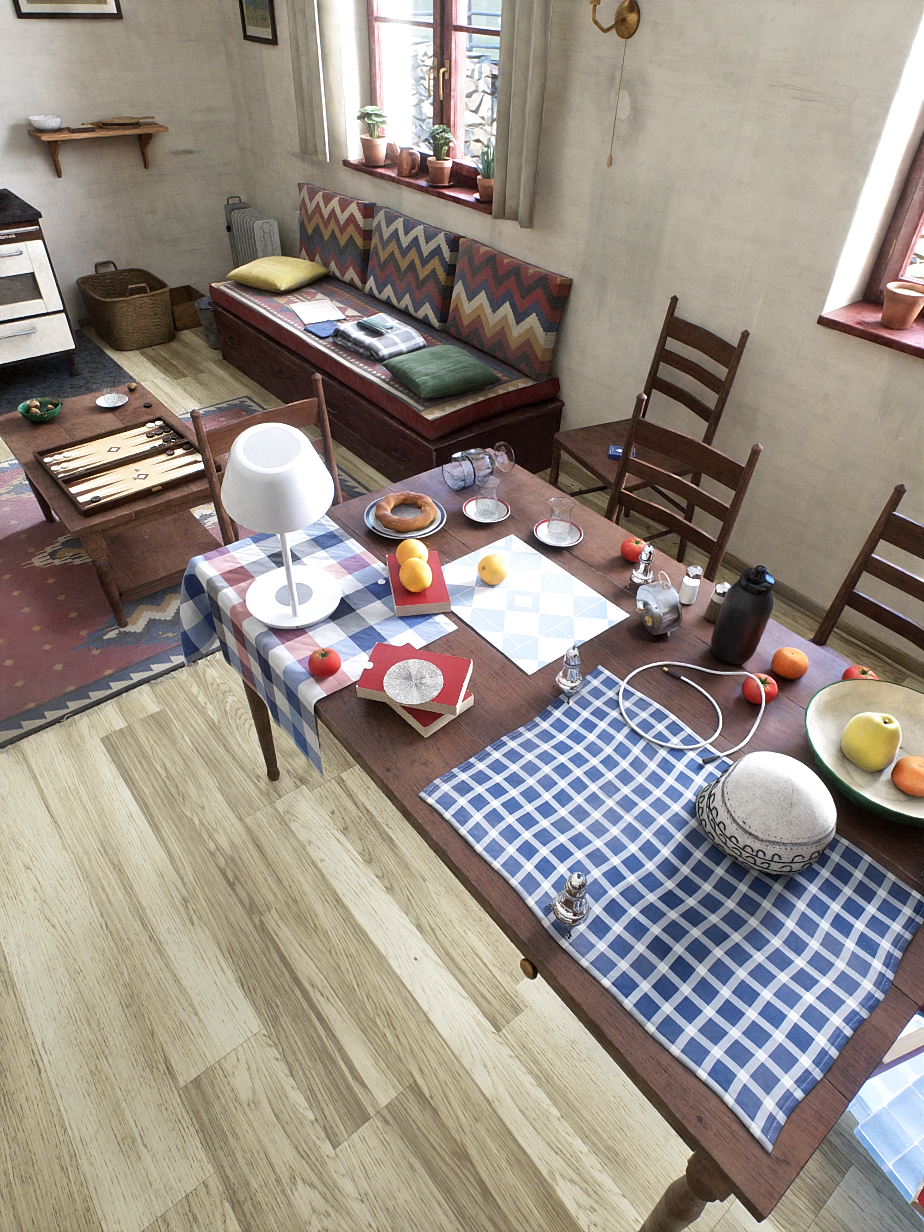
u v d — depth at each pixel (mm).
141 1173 1401
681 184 2437
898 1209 1397
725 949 994
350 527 1712
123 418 2729
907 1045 1455
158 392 3906
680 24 2237
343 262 3862
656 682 1367
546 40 2519
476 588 1555
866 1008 942
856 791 1110
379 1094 1512
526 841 1108
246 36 3979
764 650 1442
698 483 2664
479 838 1108
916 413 2158
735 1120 847
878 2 1848
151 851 1905
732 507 1862
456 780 1186
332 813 2008
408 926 1778
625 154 2552
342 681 1341
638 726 1285
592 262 2840
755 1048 903
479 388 3060
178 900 1808
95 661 2401
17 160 3913
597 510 3183
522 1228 1358
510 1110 1498
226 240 4793
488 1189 1400
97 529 2236
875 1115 1428
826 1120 849
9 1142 1431
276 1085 1518
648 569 1534
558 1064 1564
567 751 1238
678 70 2297
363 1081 1528
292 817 1994
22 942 1720
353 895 1833
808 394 2386
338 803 2032
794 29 2012
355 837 1955
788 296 2310
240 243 4462
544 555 1654
